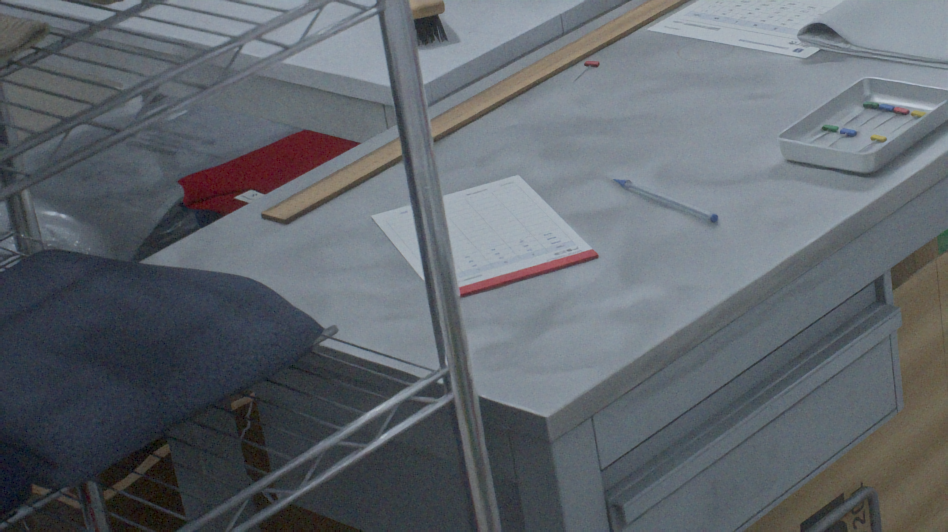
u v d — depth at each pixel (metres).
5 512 1.885
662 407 2.280
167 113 1.796
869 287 2.511
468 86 2.908
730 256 2.381
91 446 1.922
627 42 2.884
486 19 2.997
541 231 2.464
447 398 2.059
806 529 2.891
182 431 2.528
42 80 5.428
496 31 2.958
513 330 2.295
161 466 2.673
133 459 3.213
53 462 1.917
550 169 2.598
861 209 2.443
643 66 2.815
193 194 3.823
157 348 2.027
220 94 3.064
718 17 2.917
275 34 3.031
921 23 2.823
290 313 2.077
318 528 2.886
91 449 1.921
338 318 2.351
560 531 2.212
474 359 2.253
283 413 2.478
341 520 2.485
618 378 2.212
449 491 2.358
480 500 2.097
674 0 2.967
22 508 1.919
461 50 2.917
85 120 1.742
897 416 2.993
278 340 2.047
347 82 2.890
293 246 2.500
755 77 2.754
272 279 2.439
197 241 2.534
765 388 2.393
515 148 2.655
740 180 2.526
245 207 2.595
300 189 2.620
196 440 2.519
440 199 2.005
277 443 2.504
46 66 5.501
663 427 2.307
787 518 2.860
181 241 2.538
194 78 3.085
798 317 2.411
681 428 2.324
